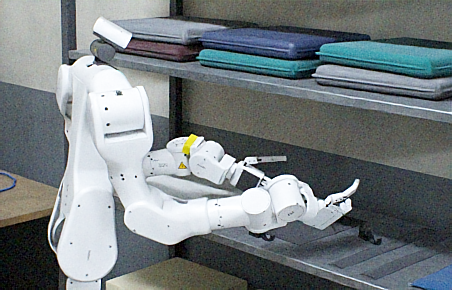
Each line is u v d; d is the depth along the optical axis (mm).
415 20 2586
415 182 2669
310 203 2299
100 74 2250
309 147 2929
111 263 2411
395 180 2717
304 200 2343
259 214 2244
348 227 2608
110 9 3517
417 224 2654
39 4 3836
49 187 3693
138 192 2231
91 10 3600
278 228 2586
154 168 2704
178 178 3090
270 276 3138
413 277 2234
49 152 3952
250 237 2506
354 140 2799
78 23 3670
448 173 2587
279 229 2578
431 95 2086
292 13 2893
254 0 2997
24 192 3614
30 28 3909
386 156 2726
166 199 2332
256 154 3096
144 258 3606
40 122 3964
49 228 2528
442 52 2188
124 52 2810
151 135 2194
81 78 2366
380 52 2184
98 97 2163
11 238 4276
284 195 2260
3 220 3270
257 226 2287
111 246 2396
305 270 2321
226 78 2412
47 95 3897
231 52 2512
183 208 2275
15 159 4148
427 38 2568
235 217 2259
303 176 2965
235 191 2945
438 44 2358
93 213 2363
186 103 3300
